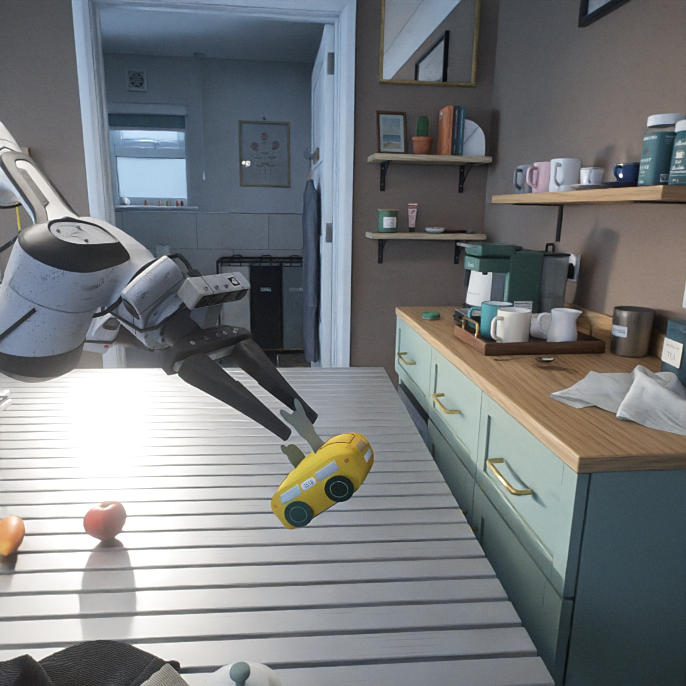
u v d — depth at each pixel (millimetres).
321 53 2667
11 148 997
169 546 877
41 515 957
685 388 1075
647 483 844
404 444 1272
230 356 670
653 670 930
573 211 1810
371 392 1631
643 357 1389
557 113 1905
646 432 911
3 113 2264
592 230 1702
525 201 1703
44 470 1119
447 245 2599
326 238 2655
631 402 998
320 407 1501
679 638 920
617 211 1576
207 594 768
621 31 1549
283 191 4765
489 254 1624
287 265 4850
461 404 1373
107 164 2392
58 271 563
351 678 634
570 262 1815
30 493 1029
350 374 1806
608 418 970
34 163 961
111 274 617
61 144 2314
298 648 676
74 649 664
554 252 1688
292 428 1354
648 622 905
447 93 2444
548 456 918
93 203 2363
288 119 4637
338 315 2605
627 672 924
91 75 2259
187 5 2254
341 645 682
